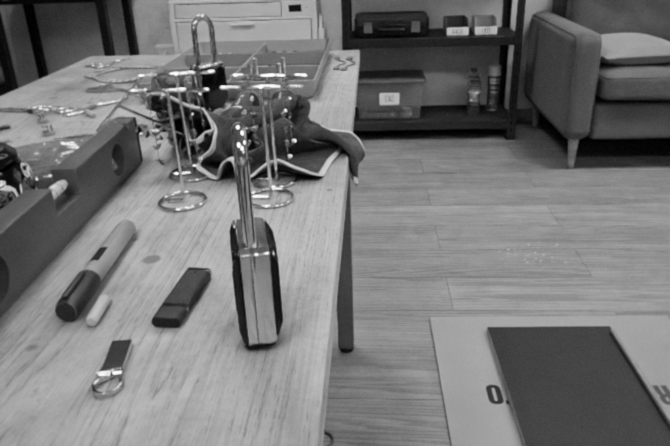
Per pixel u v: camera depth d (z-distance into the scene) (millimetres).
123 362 375
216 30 3235
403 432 1370
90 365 381
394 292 1904
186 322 420
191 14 3210
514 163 2913
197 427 330
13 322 427
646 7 3004
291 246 518
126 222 536
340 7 3352
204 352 389
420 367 1572
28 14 3361
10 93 1090
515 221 2337
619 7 3016
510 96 3152
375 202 2544
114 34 3474
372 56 3447
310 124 735
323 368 372
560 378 1479
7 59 3134
